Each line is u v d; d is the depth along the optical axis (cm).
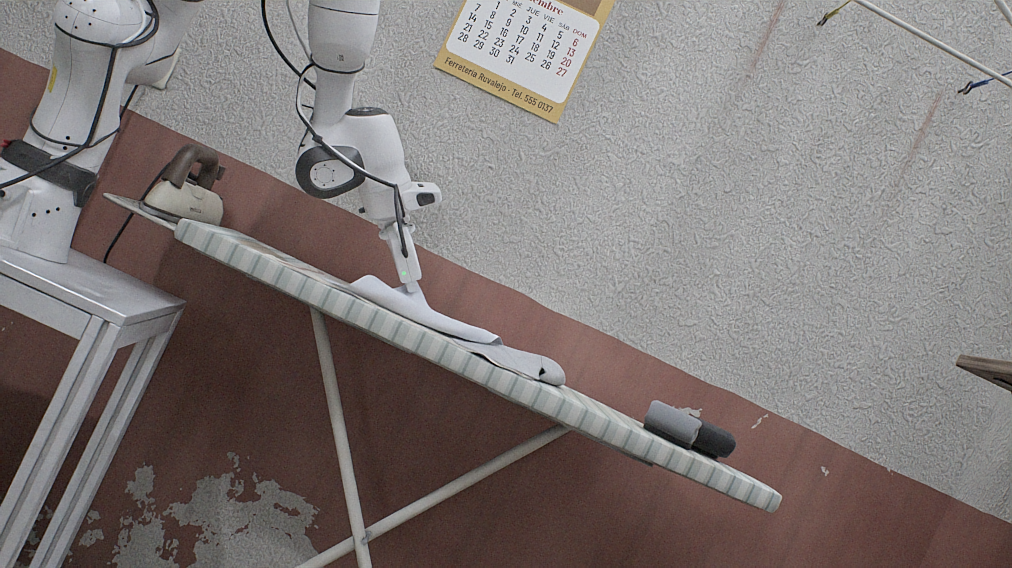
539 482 199.4
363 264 199.0
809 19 201.0
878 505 200.7
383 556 198.8
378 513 198.8
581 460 199.6
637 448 164.3
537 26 199.5
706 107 200.5
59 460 137.1
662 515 199.8
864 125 201.1
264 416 198.5
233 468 198.3
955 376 201.1
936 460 201.0
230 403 198.4
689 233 200.3
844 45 201.1
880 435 200.8
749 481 172.7
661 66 200.4
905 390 200.9
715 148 200.5
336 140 169.7
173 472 198.1
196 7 154.5
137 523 197.9
